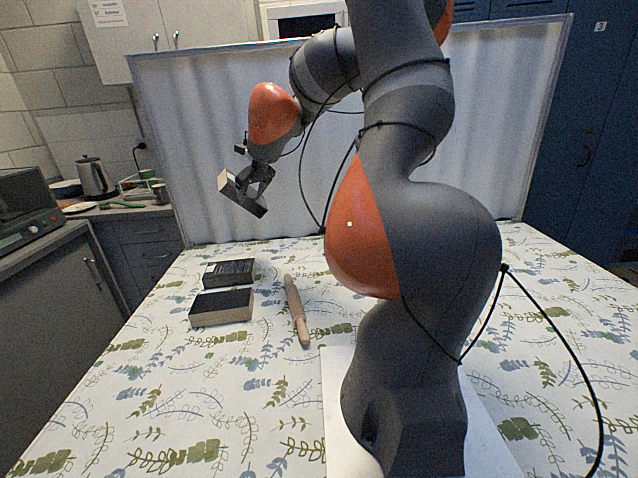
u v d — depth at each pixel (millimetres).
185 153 1180
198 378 687
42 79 1706
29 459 553
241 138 1143
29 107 1772
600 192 1471
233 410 609
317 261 1125
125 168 1929
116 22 1314
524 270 966
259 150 806
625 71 1236
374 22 424
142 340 815
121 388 679
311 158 1201
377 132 407
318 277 1026
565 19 972
